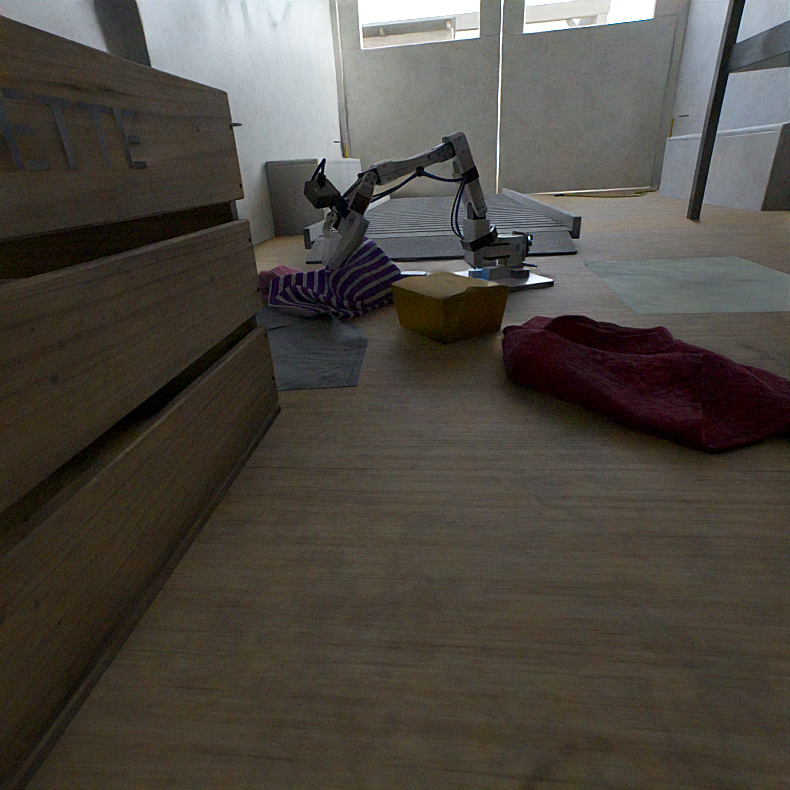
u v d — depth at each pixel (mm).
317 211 1835
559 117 2891
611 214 1883
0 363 189
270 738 212
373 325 752
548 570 289
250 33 1670
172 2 1206
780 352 564
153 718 223
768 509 326
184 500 317
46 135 212
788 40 1200
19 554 197
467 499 354
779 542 299
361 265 840
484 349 630
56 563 215
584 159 2967
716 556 291
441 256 1215
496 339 662
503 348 565
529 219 1536
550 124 2911
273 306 834
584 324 554
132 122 269
